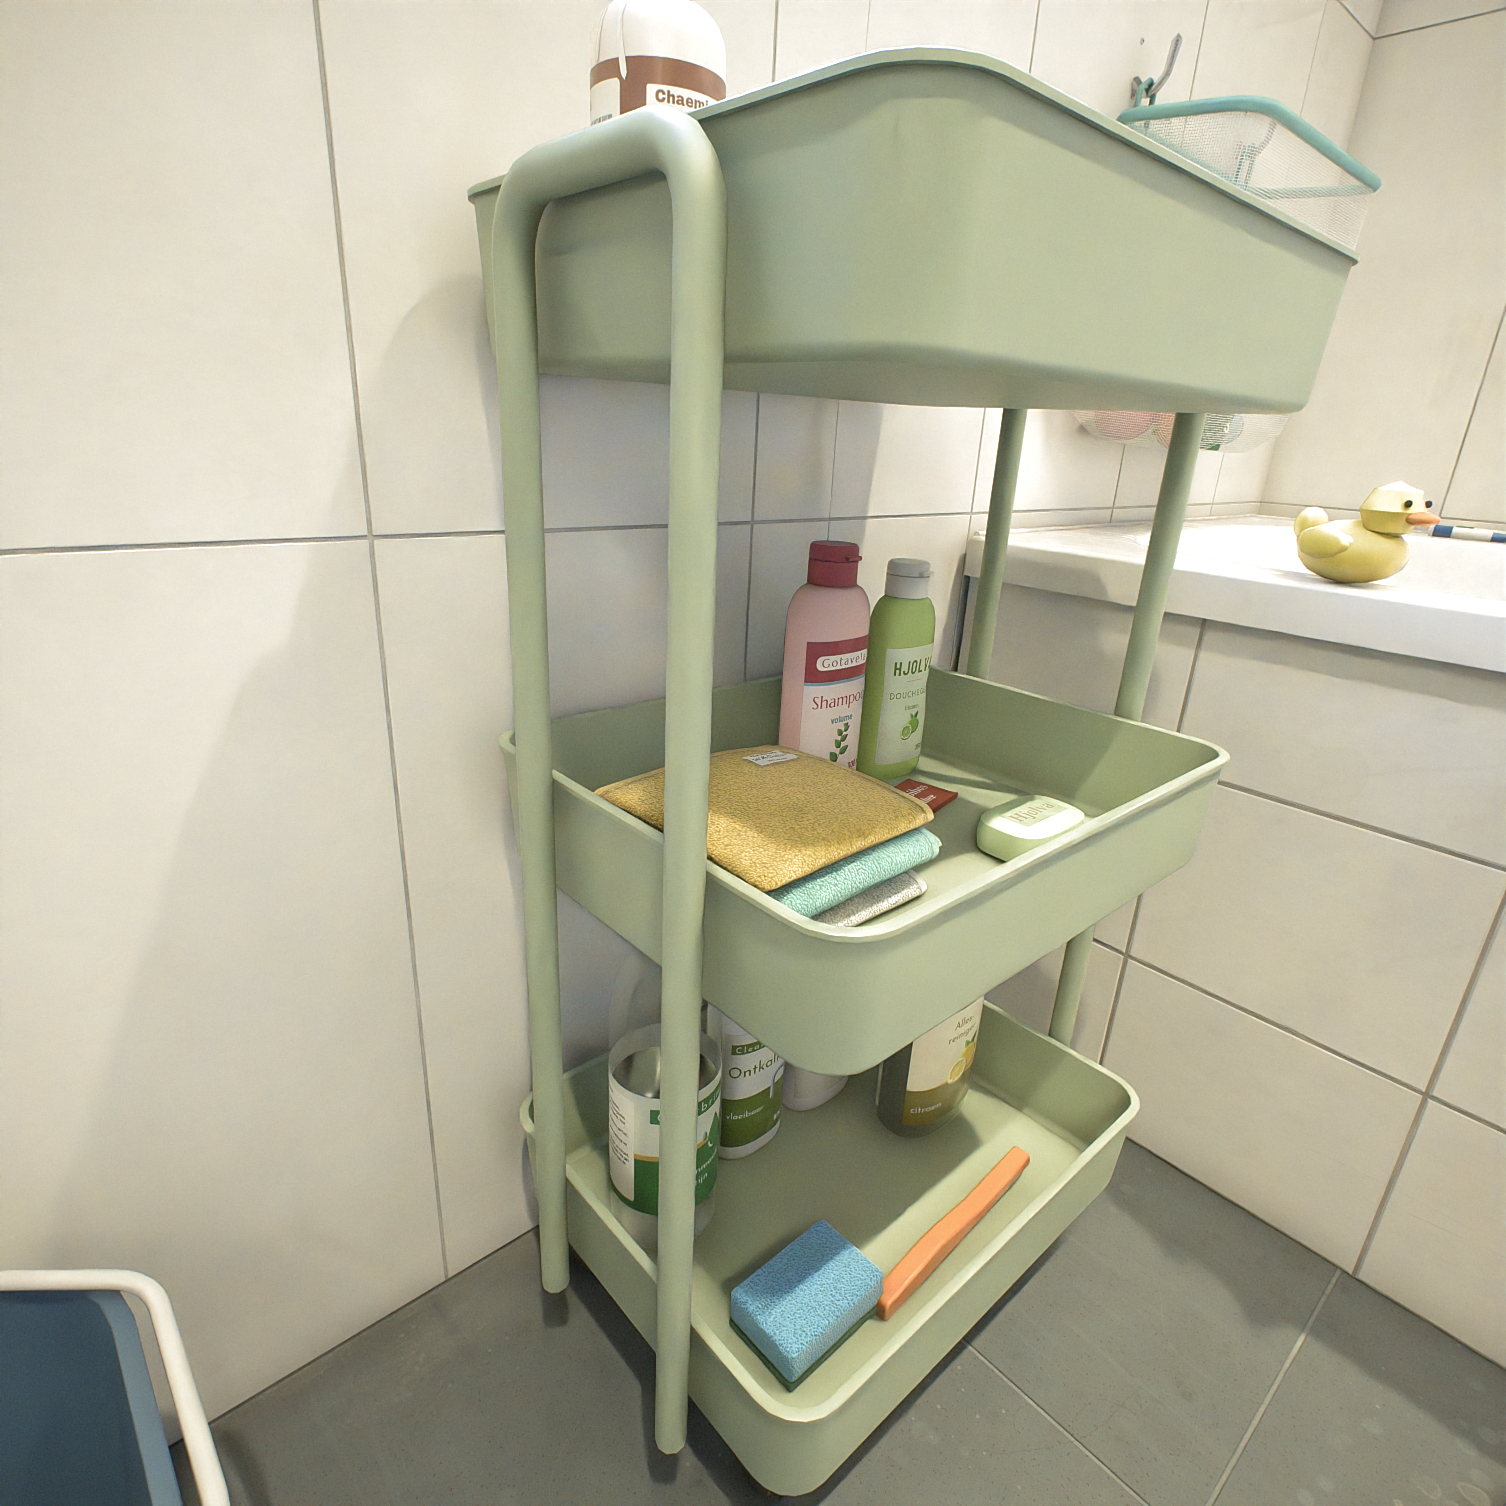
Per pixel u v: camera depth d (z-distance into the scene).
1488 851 0.639
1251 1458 0.629
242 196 0.427
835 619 0.639
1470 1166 0.688
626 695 0.672
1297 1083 0.774
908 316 0.293
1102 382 0.374
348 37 0.436
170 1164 0.544
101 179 0.392
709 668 0.371
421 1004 0.631
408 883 0.596
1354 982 0.723
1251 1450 0.634
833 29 0.620
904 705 0.730
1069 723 0.710
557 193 0.375
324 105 0.439
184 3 0.393
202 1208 0.567
